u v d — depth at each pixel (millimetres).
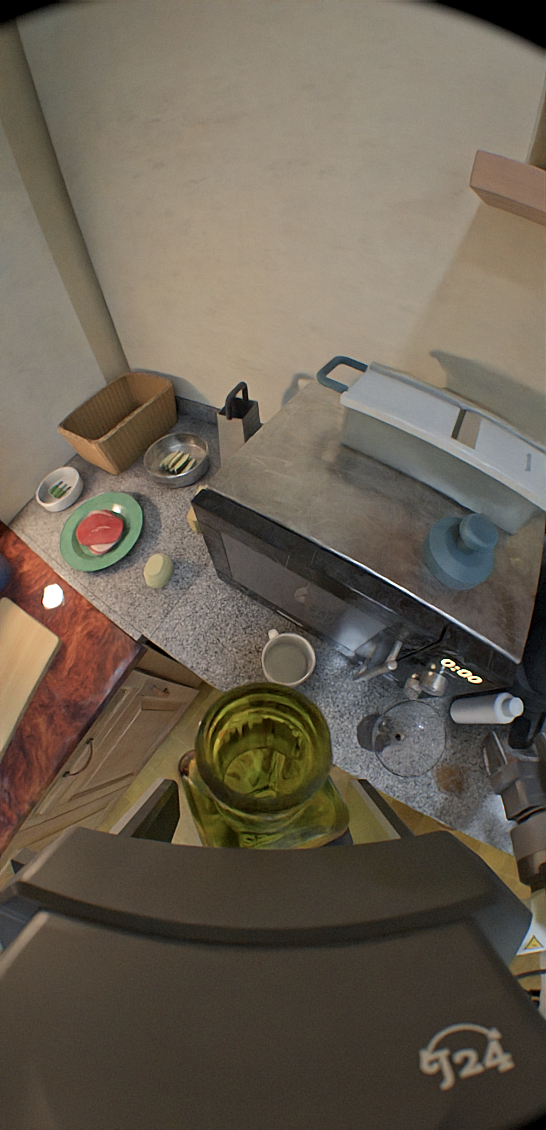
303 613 534
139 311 615
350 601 369
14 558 728
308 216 284
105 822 1184
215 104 142
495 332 292
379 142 144
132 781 1171
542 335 248
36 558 721
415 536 362
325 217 276
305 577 391
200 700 1411
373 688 548
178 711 1232
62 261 459
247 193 279
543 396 313
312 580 386
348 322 421
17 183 243
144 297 568
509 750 464
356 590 342
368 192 216
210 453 811
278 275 401
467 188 149
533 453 313
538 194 59
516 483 288
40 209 324
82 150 230
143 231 401
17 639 617
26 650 606
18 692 567
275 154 206
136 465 817
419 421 342
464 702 475
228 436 627
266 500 396
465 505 377
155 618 634
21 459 719
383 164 171
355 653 520
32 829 570
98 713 579
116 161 255
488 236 188
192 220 353
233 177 258
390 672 491
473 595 325
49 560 714
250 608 629
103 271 531
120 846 52
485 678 306
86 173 283
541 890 156
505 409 375
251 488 406
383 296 348
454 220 195
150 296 559
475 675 313
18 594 683
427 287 298
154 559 649
